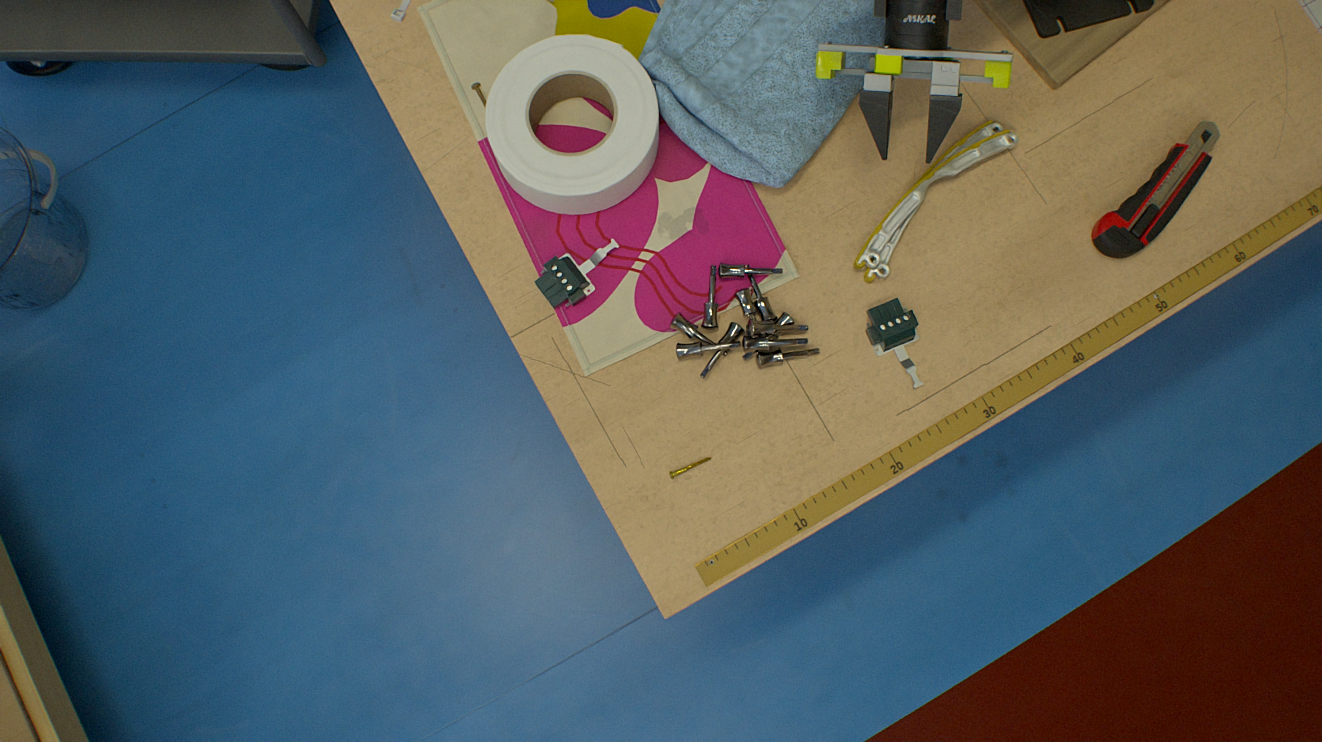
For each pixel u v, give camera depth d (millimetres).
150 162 1897
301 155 1897
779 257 972
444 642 1738
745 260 972
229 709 1717
